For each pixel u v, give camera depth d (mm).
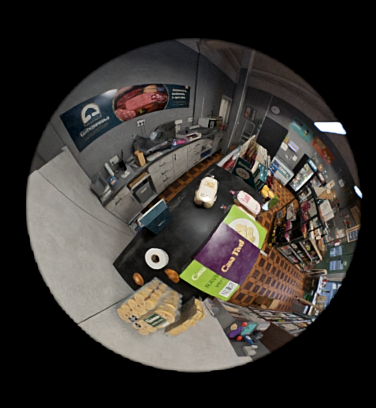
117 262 315
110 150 841
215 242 266
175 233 436
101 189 753
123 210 1270
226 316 460
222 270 224
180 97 921
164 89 579
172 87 605
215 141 2371
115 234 729
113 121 526
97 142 543
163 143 1182
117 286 216
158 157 1292
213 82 758
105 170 967
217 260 240
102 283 147
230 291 185
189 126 1720
